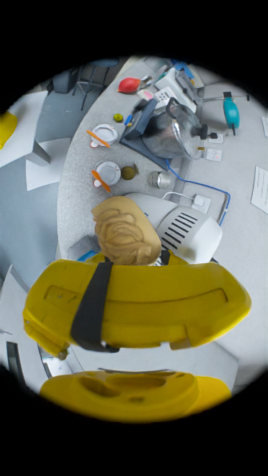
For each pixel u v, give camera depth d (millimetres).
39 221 678
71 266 72
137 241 115
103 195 287
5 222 295
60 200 205
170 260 115
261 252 135
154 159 284
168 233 155
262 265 124
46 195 613
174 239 145
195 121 81
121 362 137
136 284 61
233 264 249
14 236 453
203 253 118
